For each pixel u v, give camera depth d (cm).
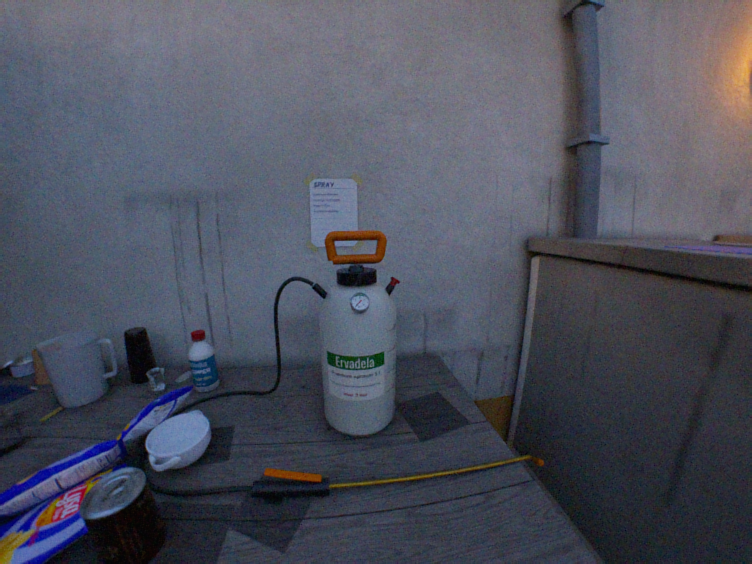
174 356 80.3
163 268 75.5
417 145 79.5
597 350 62.7
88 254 71.1
